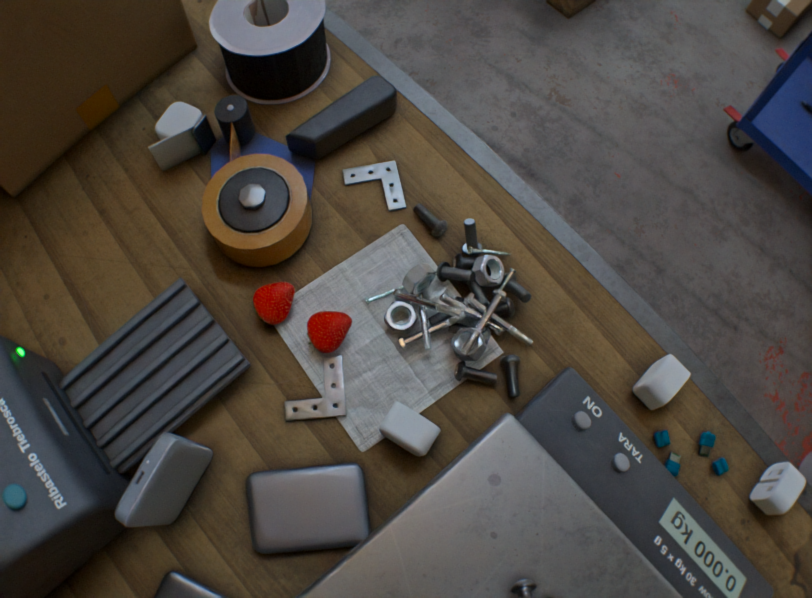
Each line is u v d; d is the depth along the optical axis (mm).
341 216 673
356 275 652
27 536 410
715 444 607
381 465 596
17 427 455
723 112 1769
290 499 569
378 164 689
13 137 607
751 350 1536
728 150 1725
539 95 1753
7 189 653
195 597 536
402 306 627
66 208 670
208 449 572
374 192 683
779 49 1767
